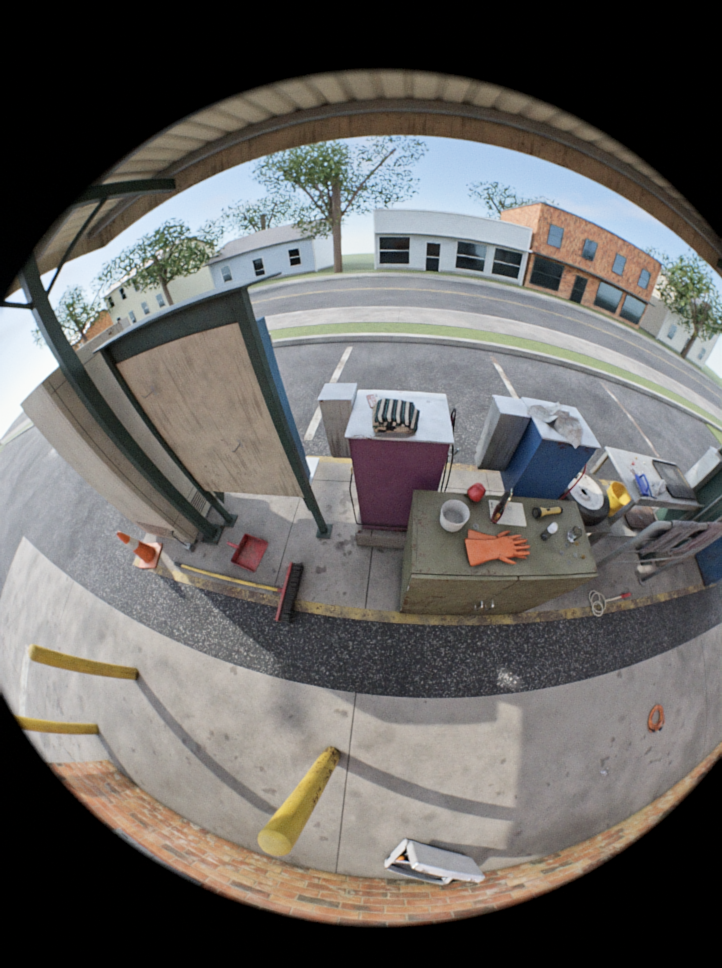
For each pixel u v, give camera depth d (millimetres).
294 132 450
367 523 1716
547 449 1050
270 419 1088
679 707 762
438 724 1178
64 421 669
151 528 1738
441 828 712
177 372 854
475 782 907
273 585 1737
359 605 1659
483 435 1361
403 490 1371
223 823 614
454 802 832
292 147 547
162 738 935
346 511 2112
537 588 993
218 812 668
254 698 1255
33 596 1283
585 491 1554
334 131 479
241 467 1406
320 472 2372
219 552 1886
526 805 723
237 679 1320
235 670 1356
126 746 778
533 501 1105
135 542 1616
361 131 488
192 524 1843
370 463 1216
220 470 1448
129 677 1094
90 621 1354
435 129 446
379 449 1133
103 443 941
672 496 1160
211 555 1867
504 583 929
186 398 979
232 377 897
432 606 1359
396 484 1333
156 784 661
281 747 1071
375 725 1191
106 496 1346
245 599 1664
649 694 965
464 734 1122
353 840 669
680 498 1153
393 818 785
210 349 780
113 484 1160
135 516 1574
